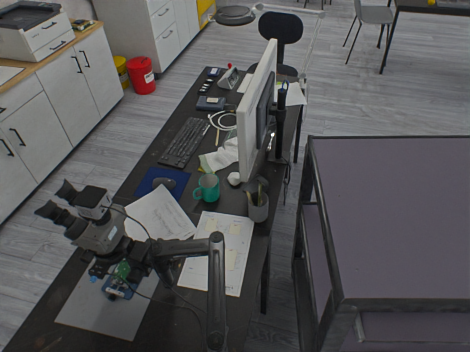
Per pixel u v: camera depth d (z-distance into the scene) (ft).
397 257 2.667
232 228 4.046
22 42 6.606
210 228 4.049
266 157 4.983
